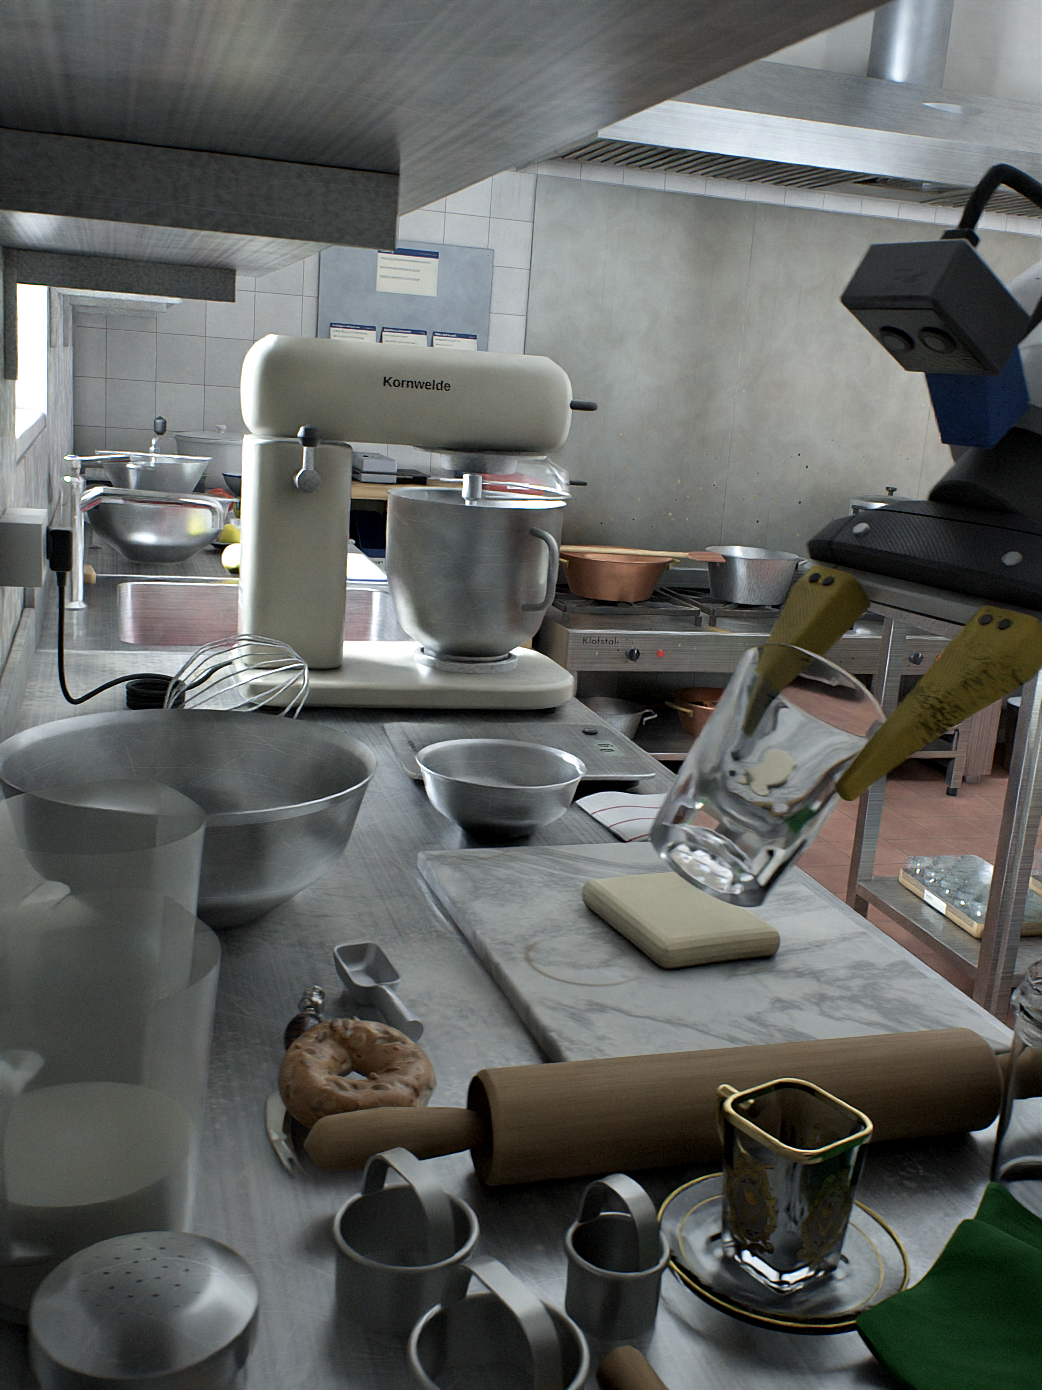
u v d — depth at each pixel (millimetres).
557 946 964
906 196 4750
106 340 4229
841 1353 598
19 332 2399
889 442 5072
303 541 1609
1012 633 426
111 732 1102
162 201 628
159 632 2455
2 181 608
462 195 4426
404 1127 676
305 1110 719
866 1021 884
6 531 1379
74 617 2070
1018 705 5193
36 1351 438
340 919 1022
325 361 1562
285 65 430
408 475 4223
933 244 424
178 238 1136
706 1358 588
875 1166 746
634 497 4840
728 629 4369
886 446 5072
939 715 429
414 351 1598
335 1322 593
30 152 608
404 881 1107
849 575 495
